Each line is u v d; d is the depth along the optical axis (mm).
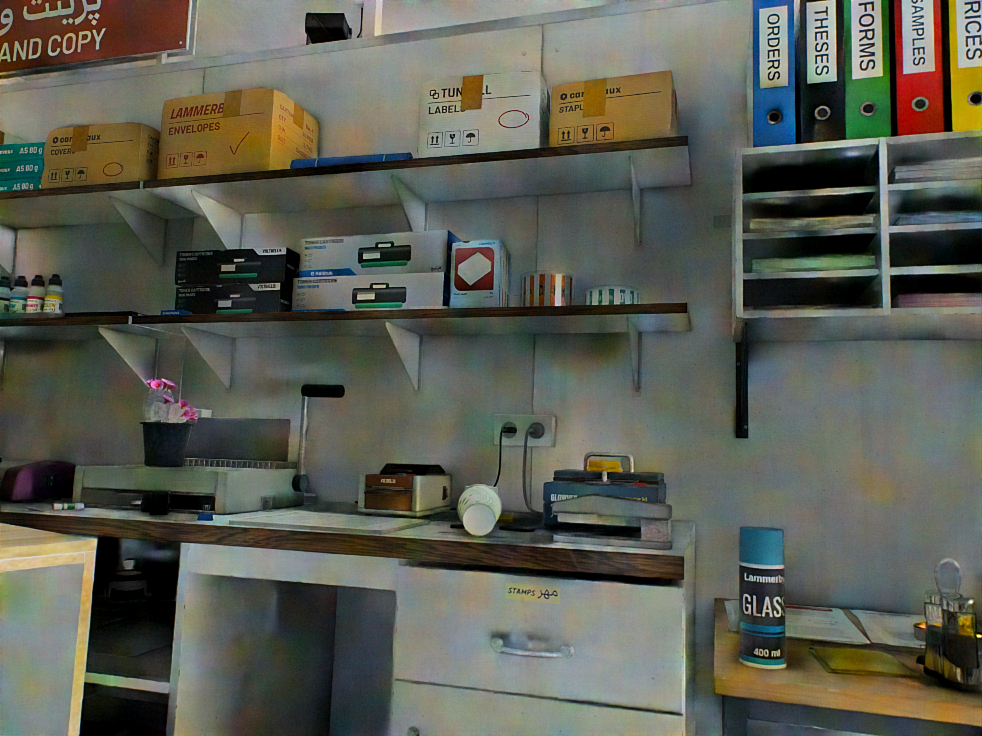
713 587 1653
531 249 1858
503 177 1745
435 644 1185
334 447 1944
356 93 2047
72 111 2317
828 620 1416
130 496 1498
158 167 1916
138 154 1941
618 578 1613
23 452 2219
